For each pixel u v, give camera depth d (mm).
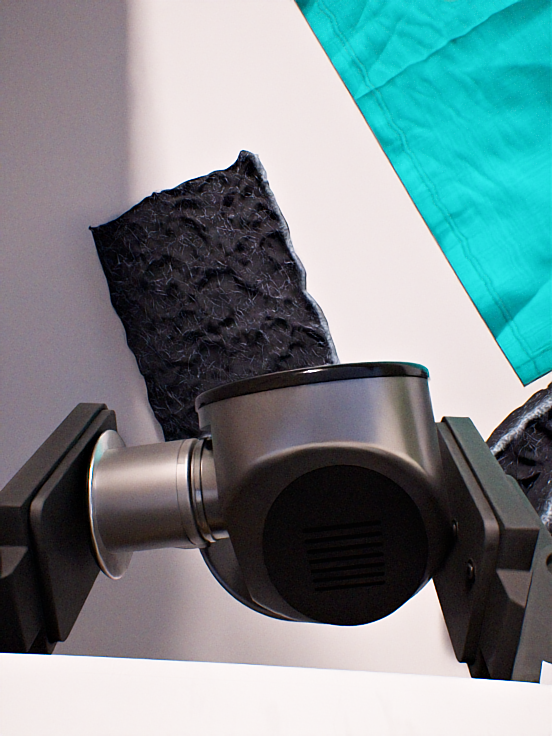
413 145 288
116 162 303
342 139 292
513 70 282
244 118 296
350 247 292
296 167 294
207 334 283
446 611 103
